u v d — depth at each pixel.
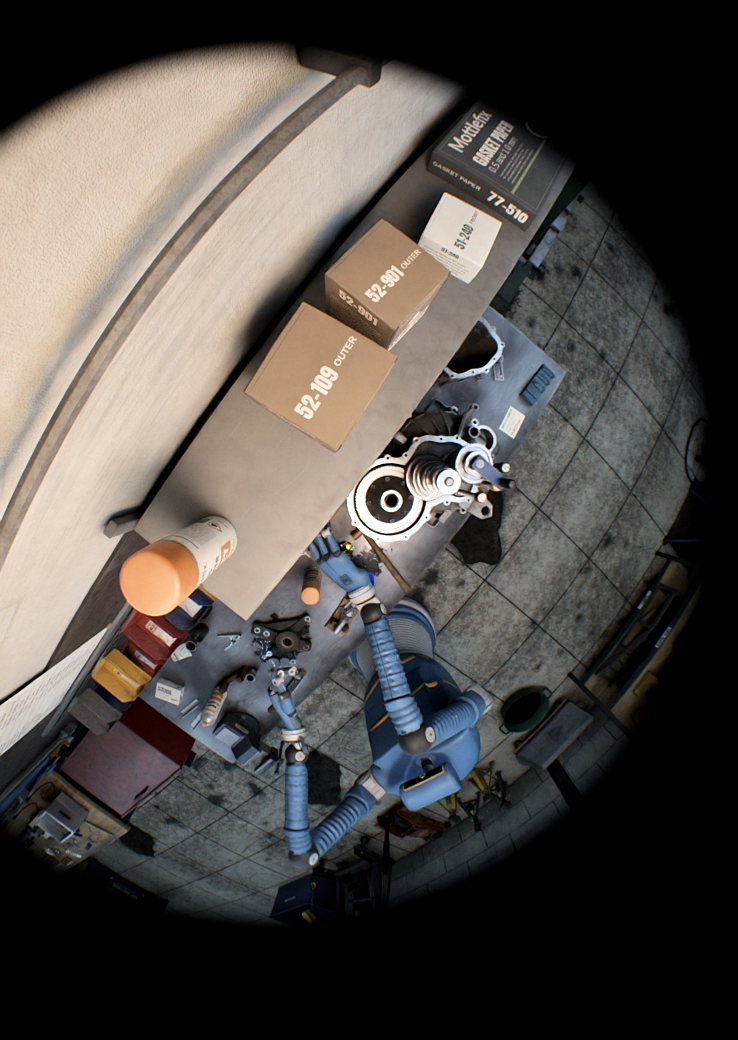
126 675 1.026
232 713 1.502
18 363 0.198
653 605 1.762
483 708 1.072
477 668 2.197
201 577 0.365
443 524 1.323
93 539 0.487
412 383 0.462
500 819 1.971
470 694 1.111
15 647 0.453
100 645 0.920
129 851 2.886
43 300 0.183
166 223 0.220
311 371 0.355
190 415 0.507
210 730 1.542
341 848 2.470
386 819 2.209
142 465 0.477
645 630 1.779
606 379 1.917
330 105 0.154
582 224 1.819
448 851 2.080
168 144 0.165
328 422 0.356
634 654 1.791
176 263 0.174
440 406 1.288
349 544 1.367
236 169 0.160
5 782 0.946
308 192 0.333
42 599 0.449
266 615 1.454
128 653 1.316
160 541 0.350
